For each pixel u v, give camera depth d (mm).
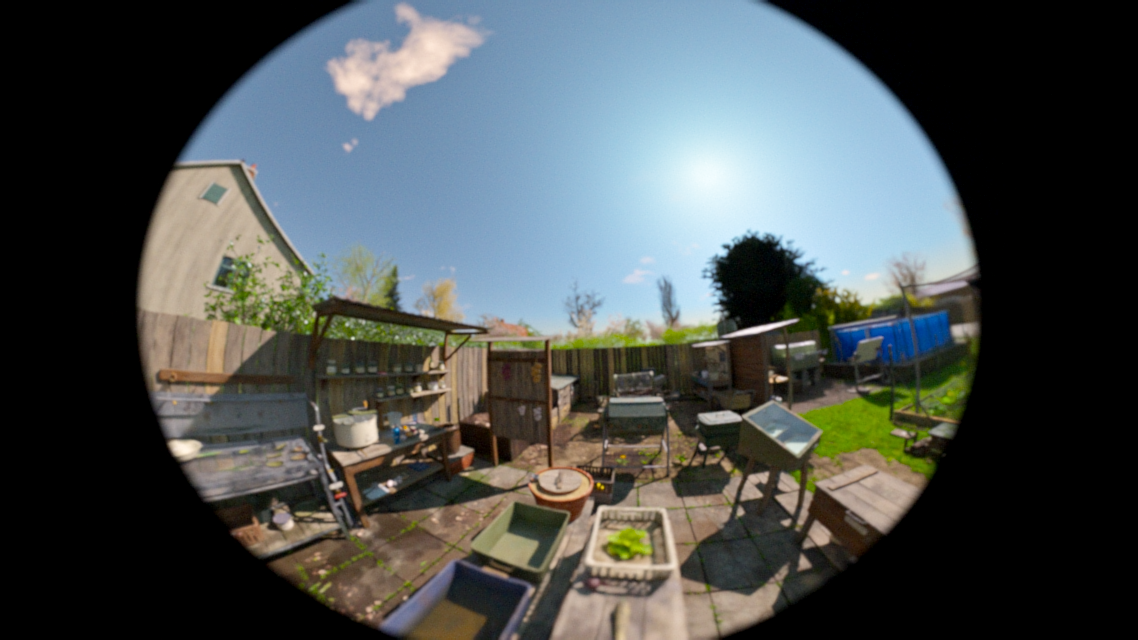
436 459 1771
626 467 1833
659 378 3535
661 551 395
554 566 458
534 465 2121
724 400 3005
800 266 8913
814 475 773
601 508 705
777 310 10562
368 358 1635
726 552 449
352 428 985
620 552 420
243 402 472
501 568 367
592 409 4747
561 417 4027
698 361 5162
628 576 285
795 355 3562
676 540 702
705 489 1236
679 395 4845
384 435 1313
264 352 723
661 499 1248
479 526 951
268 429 571
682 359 5323
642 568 289
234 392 435
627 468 1930
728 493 1070
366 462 921
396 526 726
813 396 2598
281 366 832
